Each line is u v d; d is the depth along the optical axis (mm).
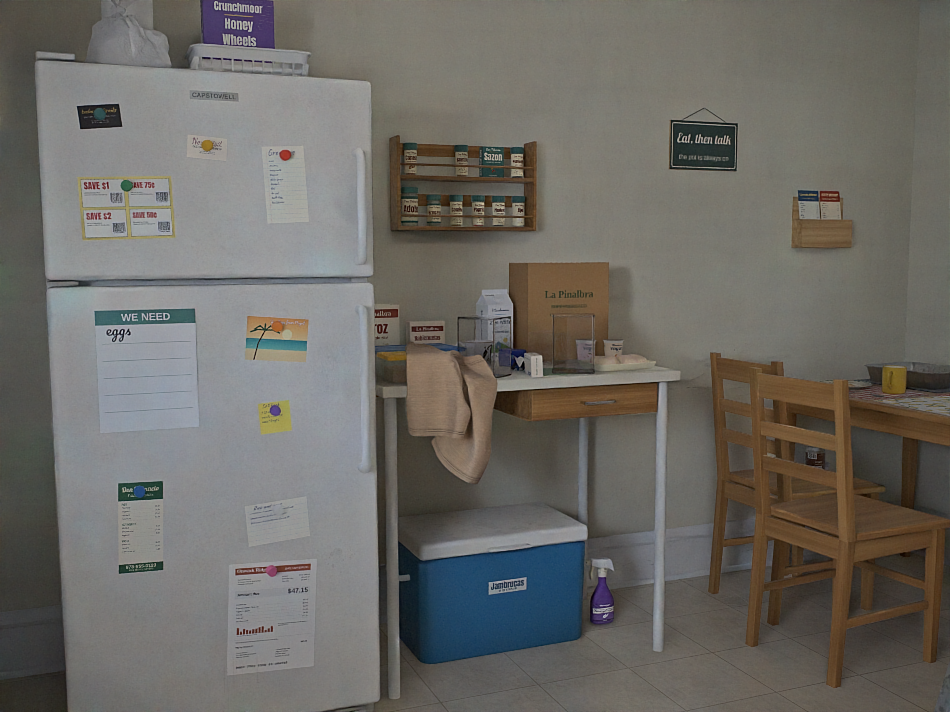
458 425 2643
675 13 3546
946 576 3789
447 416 2680
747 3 3656
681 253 3656
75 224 2158
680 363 3703
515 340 3315
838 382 2720
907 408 3166
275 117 2296
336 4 3090
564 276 3235
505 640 3072
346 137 2363
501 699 2752
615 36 3465
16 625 2903
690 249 3669
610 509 3652
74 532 2221
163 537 2296
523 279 3233
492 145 3333
